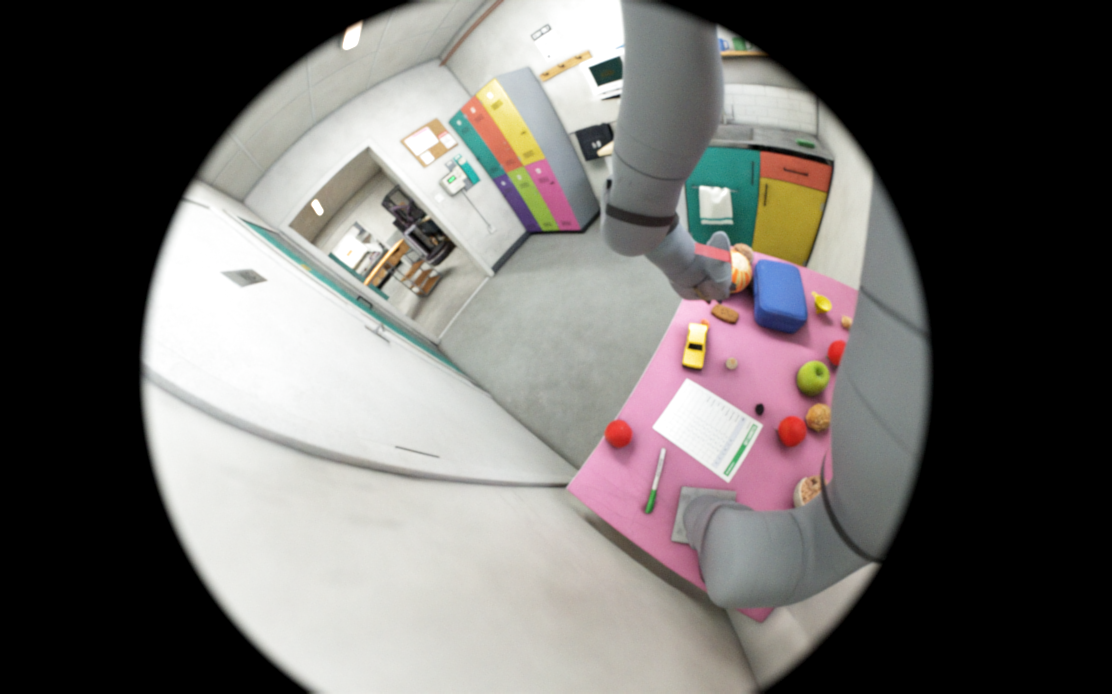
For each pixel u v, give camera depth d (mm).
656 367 526
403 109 1084
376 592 101
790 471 270
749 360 408
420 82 969
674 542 336
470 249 2343
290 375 236
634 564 396
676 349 518
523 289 2235
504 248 2639
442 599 132
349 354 495
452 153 1654
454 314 2733
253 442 112
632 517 402
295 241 1123
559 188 1765
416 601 115
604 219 193
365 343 685
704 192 917
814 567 52
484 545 242
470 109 1200
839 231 337
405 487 250
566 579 252
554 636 140
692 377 469
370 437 291
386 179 3758
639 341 1372
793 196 544
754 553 90
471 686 62
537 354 1741
